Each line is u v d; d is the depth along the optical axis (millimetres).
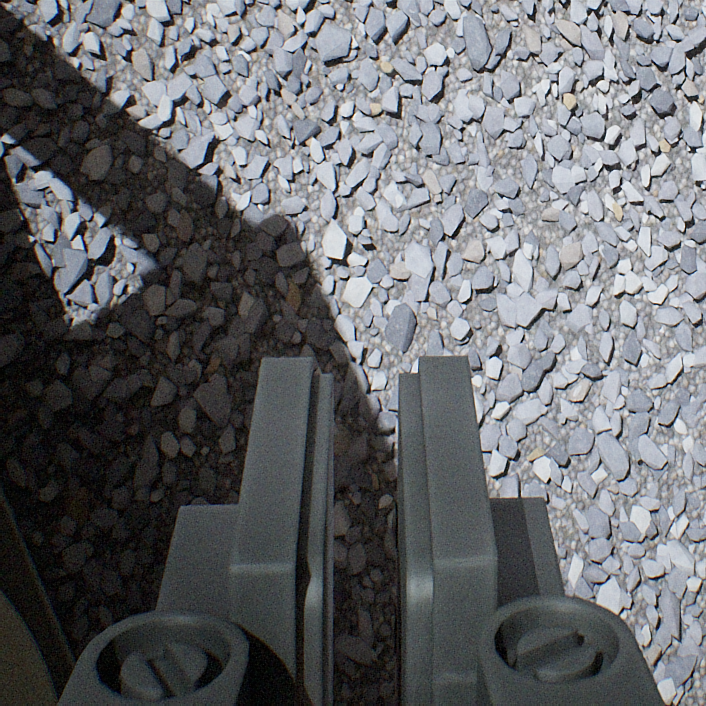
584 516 1152
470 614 117
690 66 1218
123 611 1087
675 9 1223
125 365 1120
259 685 116
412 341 1154
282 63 1154
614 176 1192
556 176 1186
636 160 1208
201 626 113
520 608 116
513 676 108
